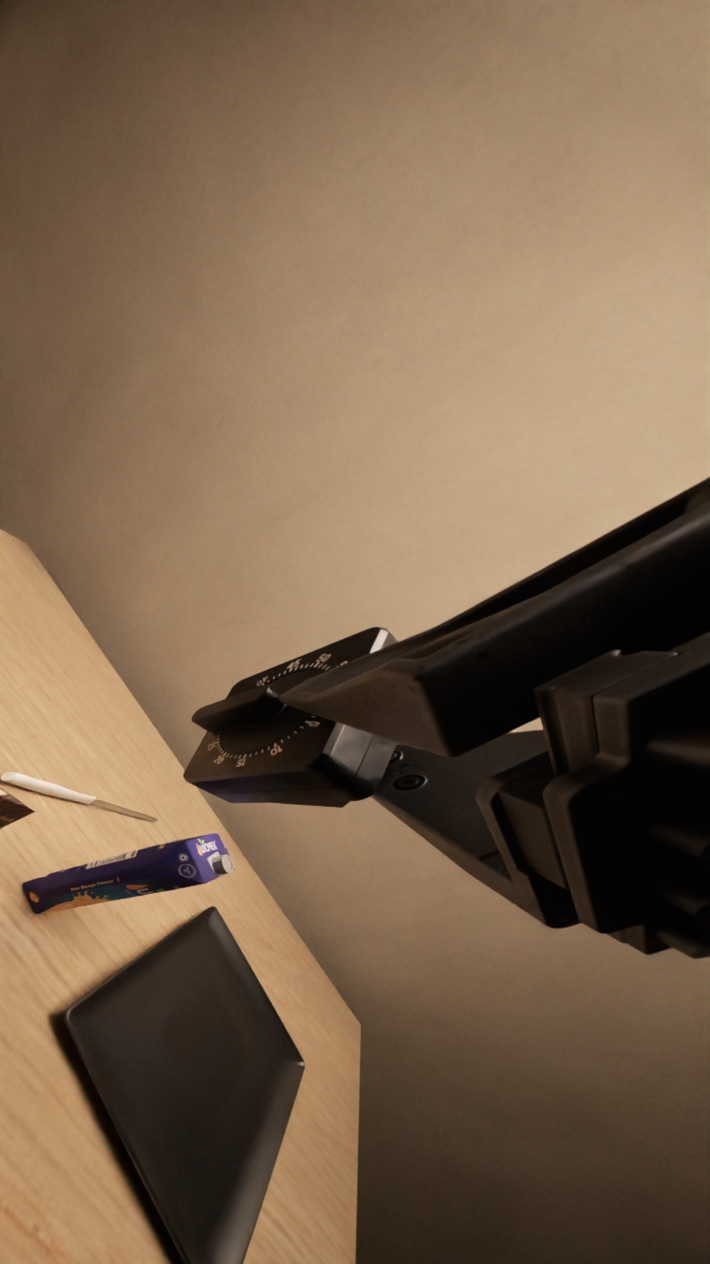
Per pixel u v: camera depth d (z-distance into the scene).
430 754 0.122
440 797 0.109
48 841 0.362
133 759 0.556
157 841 0.498
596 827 0.051
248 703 0.134
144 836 0.482
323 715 0.101
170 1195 0.271
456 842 0.097
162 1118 0.297
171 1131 0.297
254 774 0.130
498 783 0.062
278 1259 0.323
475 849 0.093
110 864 0.267
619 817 0.050
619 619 0.051
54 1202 0.228
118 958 0.355
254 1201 0.312
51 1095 0.256
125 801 0.489
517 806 0.060
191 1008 0.376
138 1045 0.313
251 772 0.130
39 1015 0.276
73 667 0.559
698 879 0.059
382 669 0.060
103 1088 0.263
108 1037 0.297
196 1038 0.362
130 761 0.547
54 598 0.624
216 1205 0.295
